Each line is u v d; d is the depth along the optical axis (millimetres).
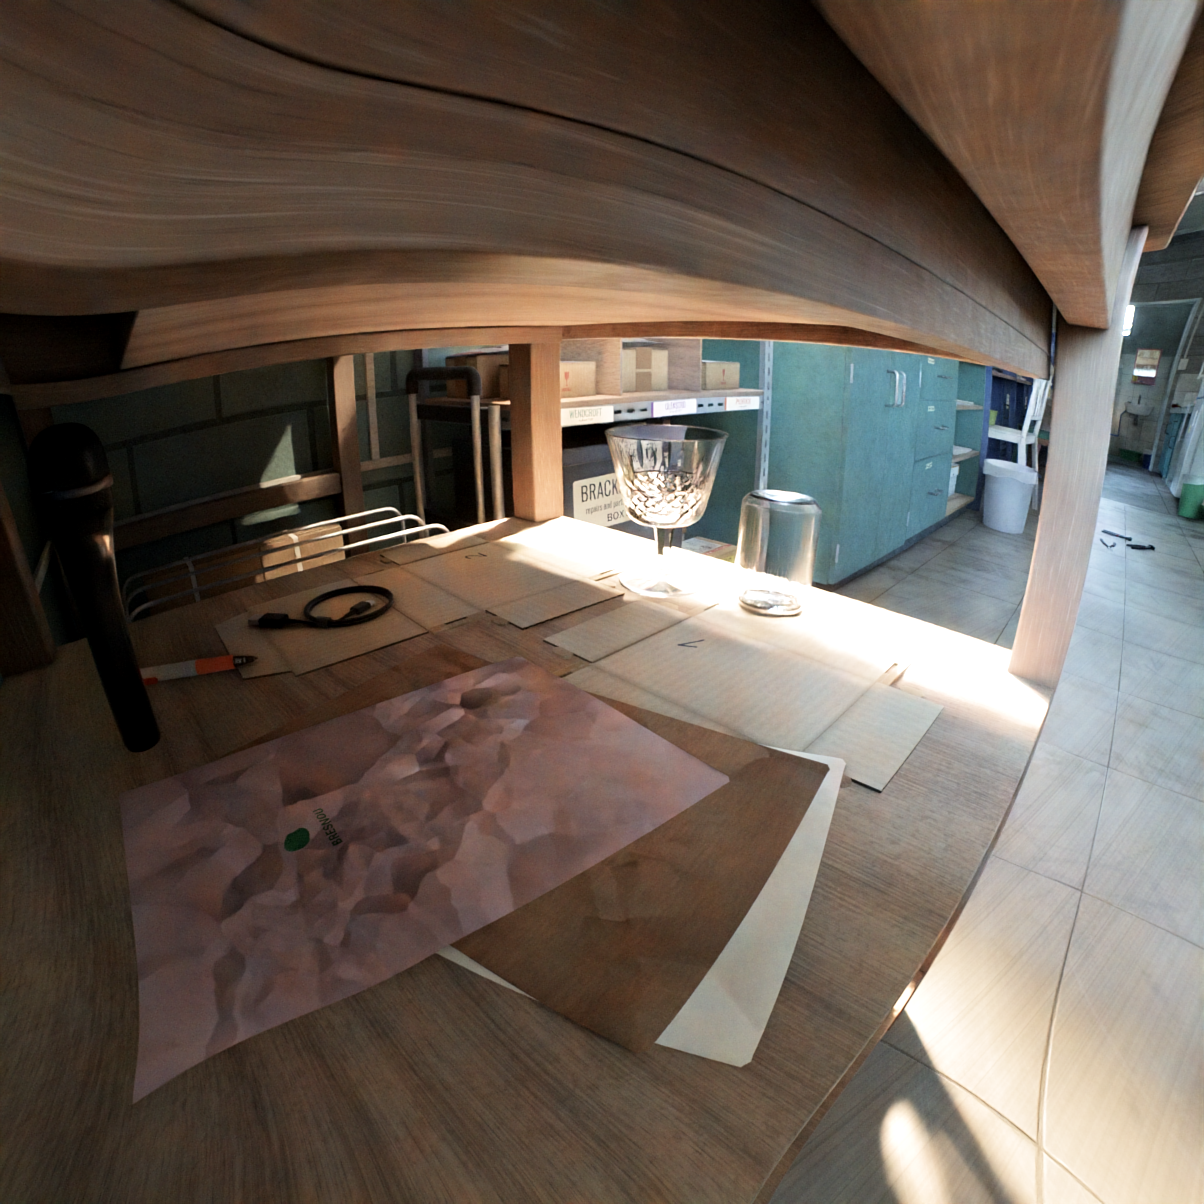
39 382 341
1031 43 62
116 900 203
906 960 195
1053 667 372
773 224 84
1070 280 183
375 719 355
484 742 334
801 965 202
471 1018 183
